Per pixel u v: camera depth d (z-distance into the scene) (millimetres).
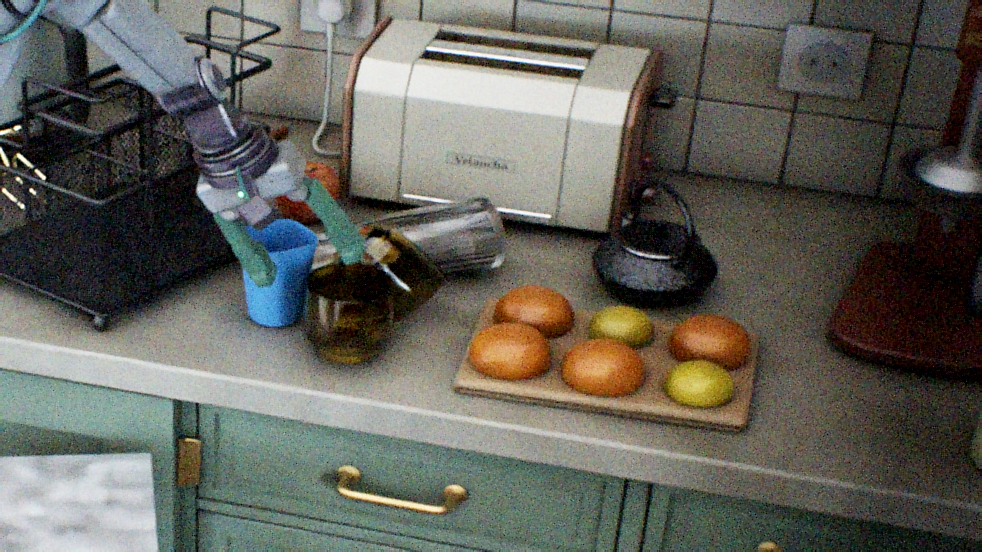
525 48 2132
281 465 1950
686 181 2227
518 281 2021
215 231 2072
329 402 1833
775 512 1811
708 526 1836
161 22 1646
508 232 2114
